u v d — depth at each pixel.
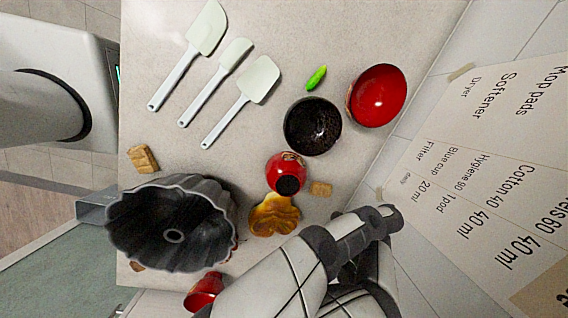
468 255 0.188
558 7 0.184
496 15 0.242
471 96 0.237
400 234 0.274
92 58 0.311
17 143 0.274
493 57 0.229
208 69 0.285
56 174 1.214
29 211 1.302
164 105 0.300
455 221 0.208
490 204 0.183
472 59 0.254
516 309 0.147
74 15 0.897
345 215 0.108
